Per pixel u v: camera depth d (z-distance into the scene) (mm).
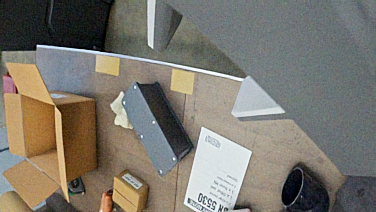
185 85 504
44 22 1050
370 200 301
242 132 475
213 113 492
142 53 1551
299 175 426
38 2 958
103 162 650
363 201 317
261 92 84
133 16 1530
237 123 476
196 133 515
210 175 518
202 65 1405
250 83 100
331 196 426
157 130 432
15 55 2375
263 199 483
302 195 364
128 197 553
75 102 539
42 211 831
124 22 1567
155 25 68
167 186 571
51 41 1152
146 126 440
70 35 1297
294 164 446
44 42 1102
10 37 857
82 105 567
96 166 661
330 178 422
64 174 441
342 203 377
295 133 435
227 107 478
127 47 1592
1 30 787
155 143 439
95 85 611
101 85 601
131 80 557
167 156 433
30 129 600
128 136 592
